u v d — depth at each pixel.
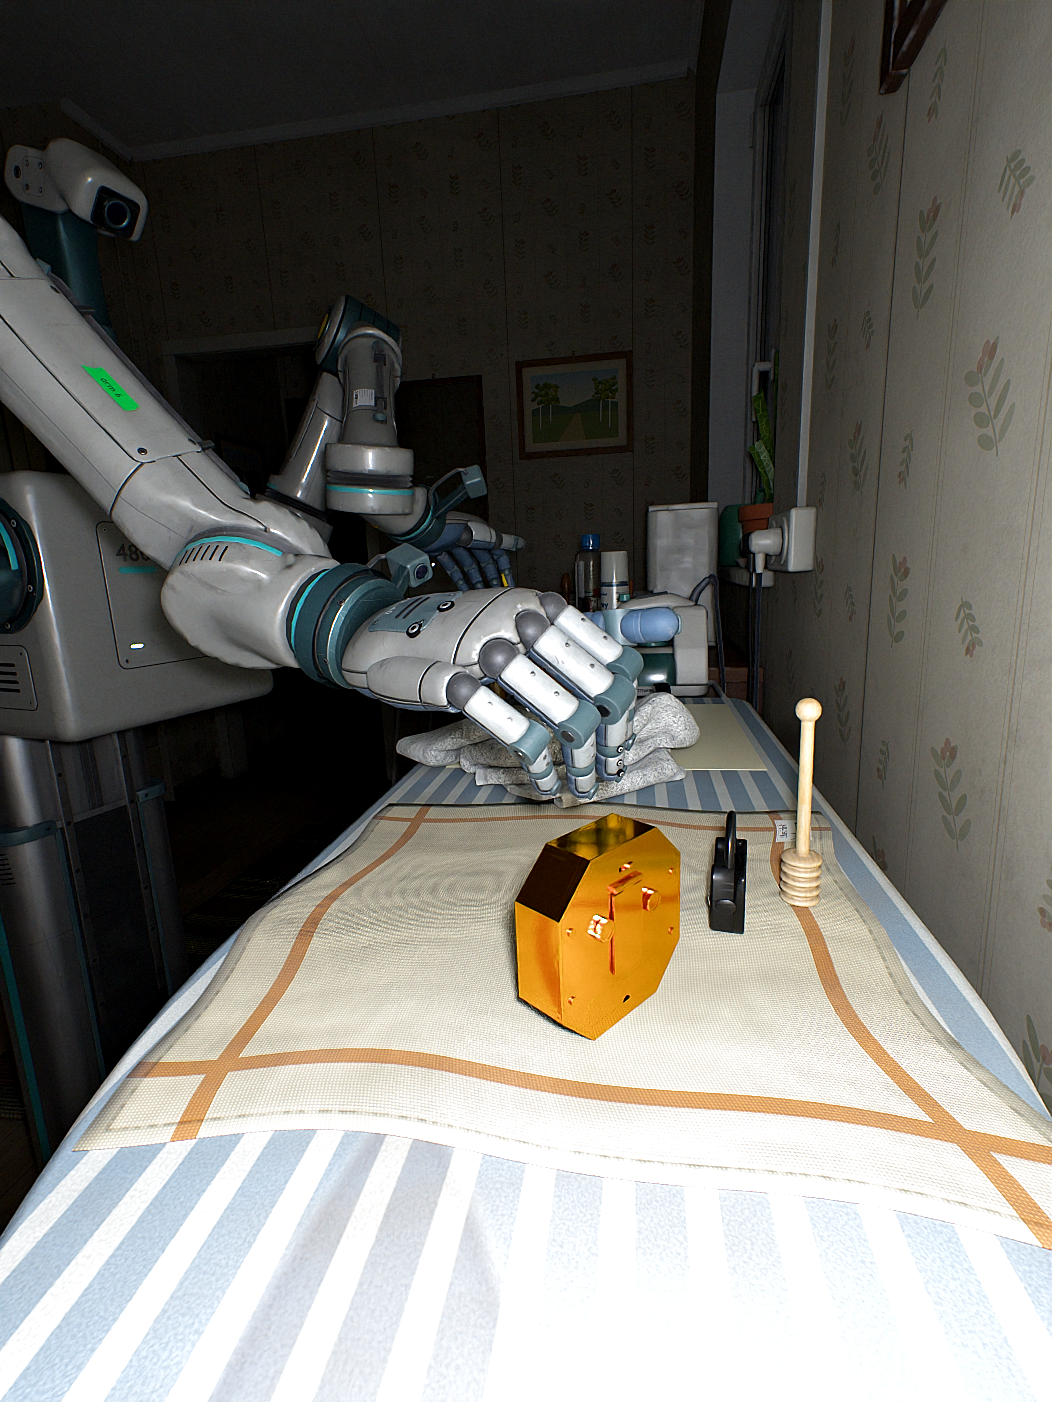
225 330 3.091
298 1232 0.194
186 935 2.005
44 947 0.795
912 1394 0.152
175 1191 0.209
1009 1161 0.206
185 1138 0.227
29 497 0.582
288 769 3.694
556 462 2.976
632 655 0.303
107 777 0.851
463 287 2.889
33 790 0.775
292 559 0.350
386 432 0.624
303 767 3.720
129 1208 0.204
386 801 0.548
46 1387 0.161
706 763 0.609
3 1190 1.207
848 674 0.725
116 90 2.624
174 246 3.050
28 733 0.645
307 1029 0.278
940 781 0.507
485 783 0.563
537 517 3.038
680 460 2.892
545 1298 0.174
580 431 2.923
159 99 2.677
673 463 2.899
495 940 0.337
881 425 0.626
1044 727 0.378
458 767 0.633
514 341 2.900
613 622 0.313
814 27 0.870
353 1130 0.227
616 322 2.821
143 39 2.386
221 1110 0.237
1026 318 0.396
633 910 0.268
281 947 0.339
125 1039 0.887
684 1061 0.251
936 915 0.516
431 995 0.296
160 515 0.348
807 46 0.905
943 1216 0.190
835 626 0.772
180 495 0.345
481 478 0.608
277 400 4.147
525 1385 0.156
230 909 2.151
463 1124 0.226
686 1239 0.187
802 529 0.851
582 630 0.299
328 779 3.485
